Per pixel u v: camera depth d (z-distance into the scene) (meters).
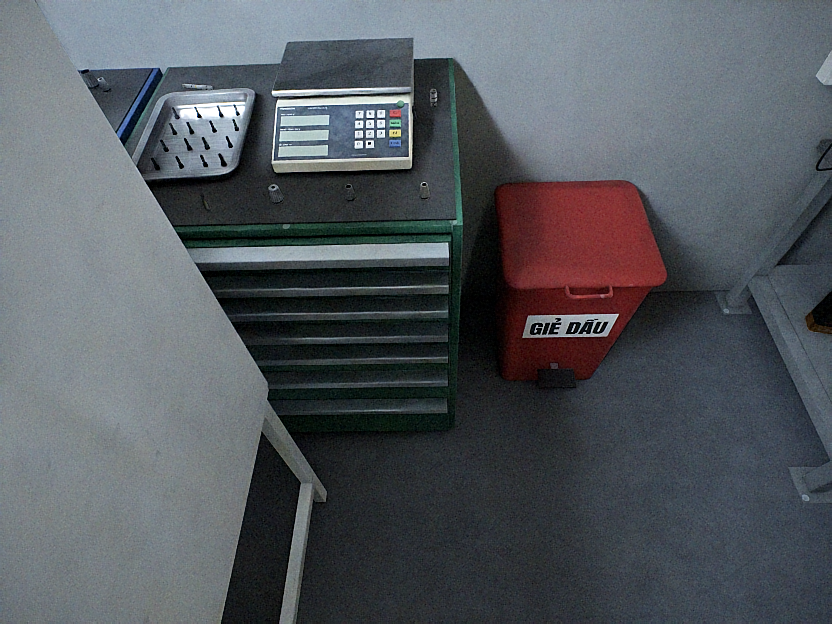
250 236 0.945
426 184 0.933
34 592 0.440
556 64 1.288
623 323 1.500
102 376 0.531
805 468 1.617
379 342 1.146
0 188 0.409
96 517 0.514
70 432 0.484
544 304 1.414
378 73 1.023
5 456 0.409
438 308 1.052
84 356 0.504
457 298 1.100
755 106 1.382
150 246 0.617
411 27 1.215
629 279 1.307
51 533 0.460
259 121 1.121
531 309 1.435
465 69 1.299
